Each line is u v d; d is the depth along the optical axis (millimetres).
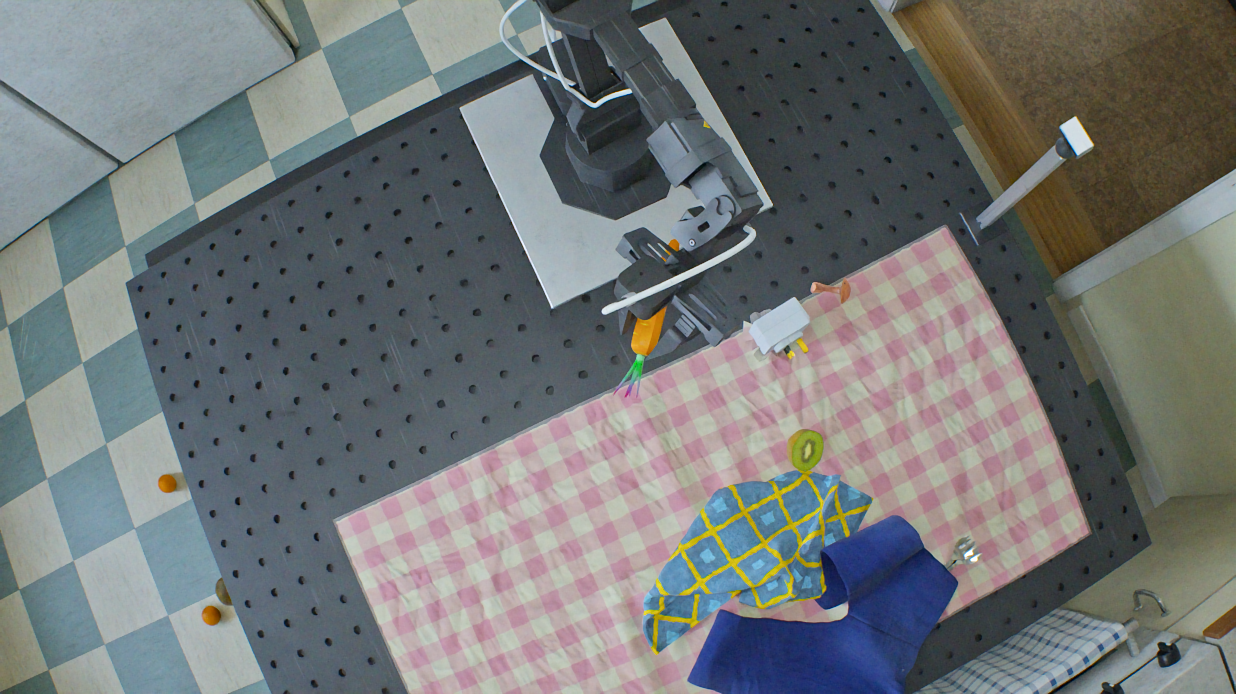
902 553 1120
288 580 1223
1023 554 1158
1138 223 1996
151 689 1973
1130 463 1903
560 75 1070
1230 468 1508
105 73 1787
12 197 1983
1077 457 1174
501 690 1179
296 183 1325
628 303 753
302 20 2240
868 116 1277
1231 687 982
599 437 1227
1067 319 1972
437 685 1185
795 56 1300
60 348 2139
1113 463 1168
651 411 1225
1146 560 1511
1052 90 2068
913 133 1268
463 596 1203
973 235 1225
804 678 1149
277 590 1234
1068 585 1145
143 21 1705
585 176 1238
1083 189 2020
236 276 1304
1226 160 2005
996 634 1143
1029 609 1145
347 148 1328
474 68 2175
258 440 1260
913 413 1202
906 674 1136
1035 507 1167
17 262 2195
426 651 1194
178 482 2055
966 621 1150
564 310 1259
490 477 1228
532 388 1245
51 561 2045
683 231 842
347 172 1325
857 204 1256
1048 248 2002
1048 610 1142
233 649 1979
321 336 1278
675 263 845
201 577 2012
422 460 1239
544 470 1224
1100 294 1795
